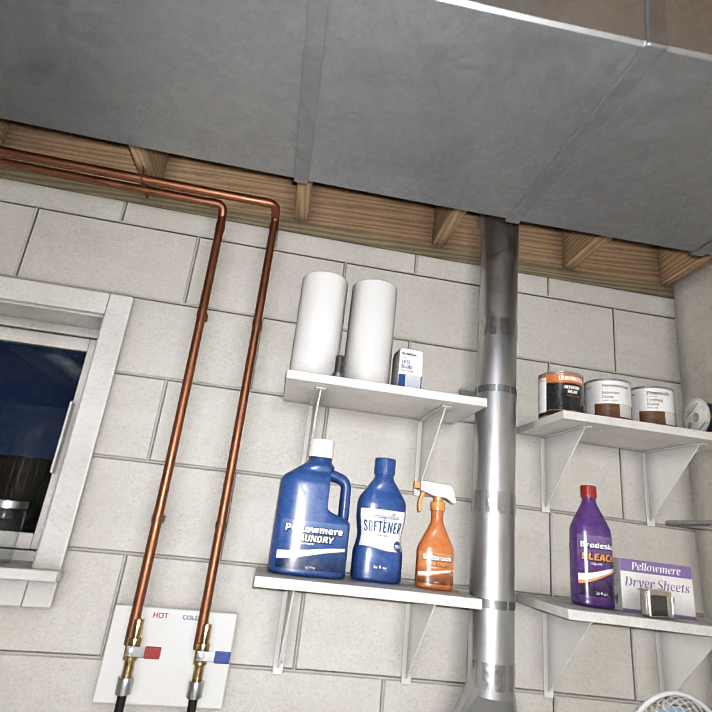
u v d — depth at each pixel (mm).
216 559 1194
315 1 661
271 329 1411
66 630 1146
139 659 1142
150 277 1399
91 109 889
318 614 1230
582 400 1314
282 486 1157
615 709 1276
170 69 790
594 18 673
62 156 1459
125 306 1353
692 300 1568
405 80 761
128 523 1223
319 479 1158
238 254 1458
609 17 678
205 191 1384
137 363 1330
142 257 1412
